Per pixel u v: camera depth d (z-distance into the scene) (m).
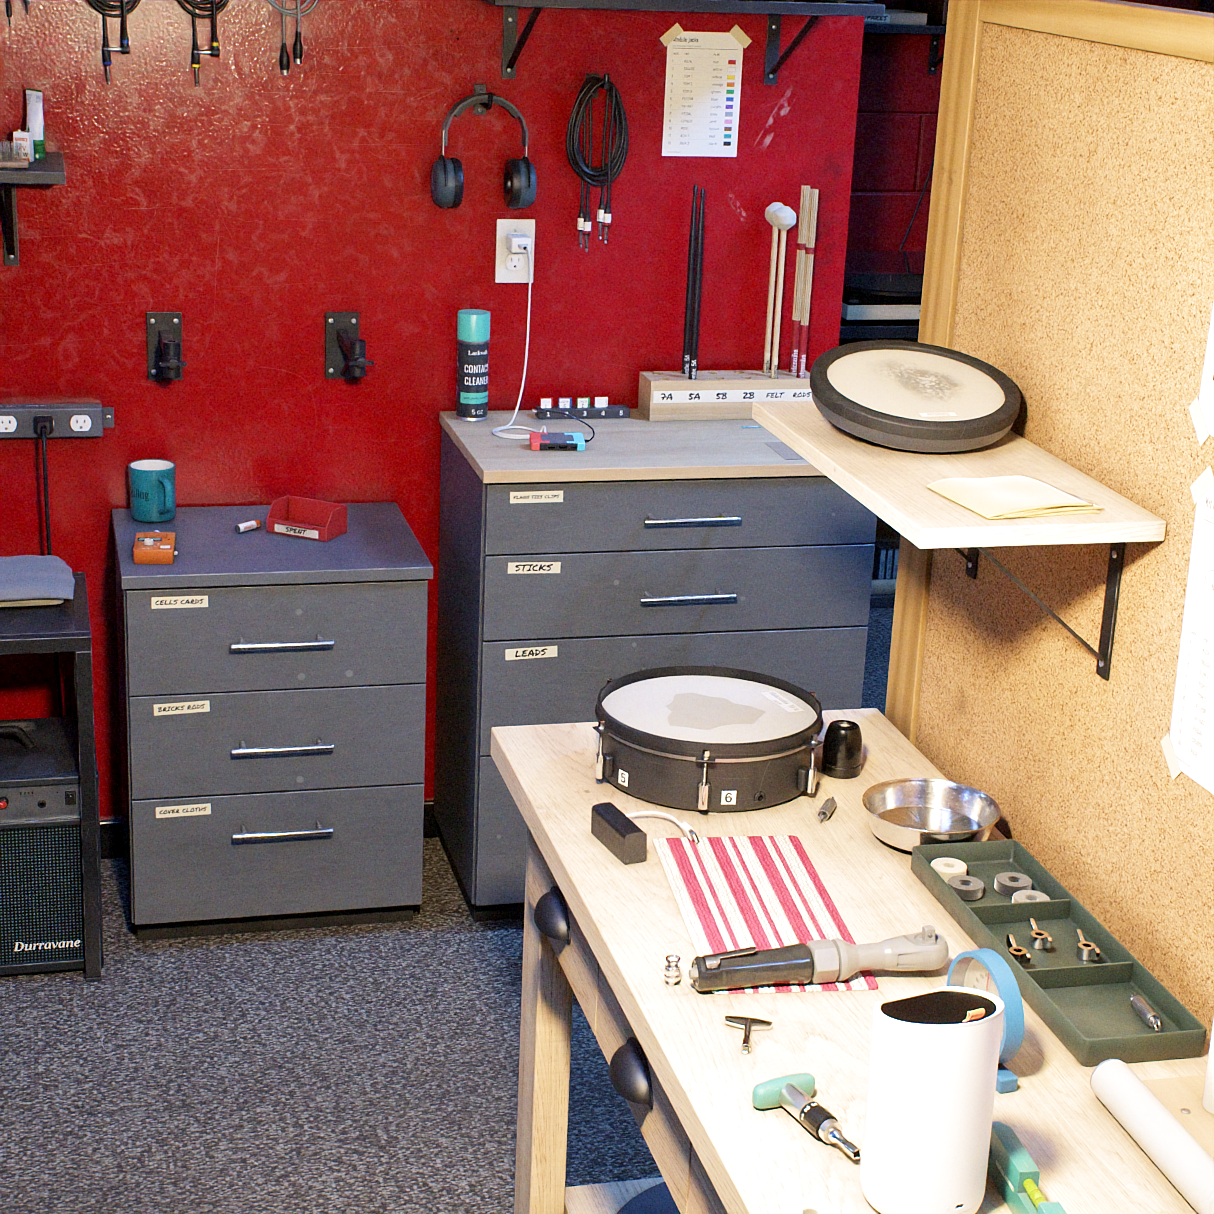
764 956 2.103
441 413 4.065
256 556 3.756
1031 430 2.423
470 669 3.896
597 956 2.233
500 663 3.813
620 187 4.044
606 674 3.868
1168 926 2.169
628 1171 3.269
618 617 3.840
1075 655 2.340
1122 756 2.247
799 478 3.842
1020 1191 1.767
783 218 4.019
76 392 3.921
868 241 5.998
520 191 3.906
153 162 3.831
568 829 2.448
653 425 4.047
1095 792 2.308
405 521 3.996
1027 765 2.465
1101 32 2.223
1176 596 2.128
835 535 3.892
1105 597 2.261
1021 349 2.441
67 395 3.918
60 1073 3.462
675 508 3.802
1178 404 2.112
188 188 3.858
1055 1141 1.886
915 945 2.133
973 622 2.593
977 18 2.509
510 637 3.803
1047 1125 1.909
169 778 3.755
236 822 3.810
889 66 5.861
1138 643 2.205
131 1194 3.161
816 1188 1.801
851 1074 1.974
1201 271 2.063
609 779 2.564
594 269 4.080
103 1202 3.140
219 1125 3.339
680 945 2.195
